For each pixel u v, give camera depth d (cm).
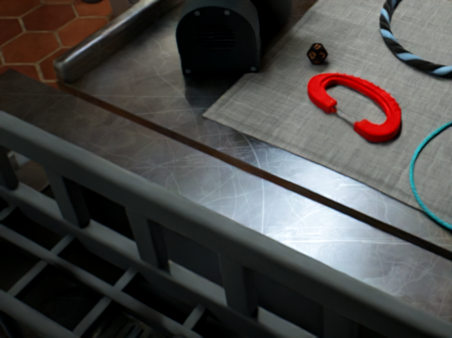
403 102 56.4
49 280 58.2
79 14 214.7
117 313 57.7
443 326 29.5
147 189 35.2
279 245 32.6
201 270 49.7
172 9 66.7
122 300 39.0
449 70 58.8
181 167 49.4
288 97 56.3
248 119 53.8
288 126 53.4
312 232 45.0
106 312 38.8
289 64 60.0
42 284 57.9
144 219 36.6
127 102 55.0
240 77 58.4
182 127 52.9
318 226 45.5
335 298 31.3
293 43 62.7
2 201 45.3
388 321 30.2
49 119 53.0
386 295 30.7
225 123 53.3
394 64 60.7
